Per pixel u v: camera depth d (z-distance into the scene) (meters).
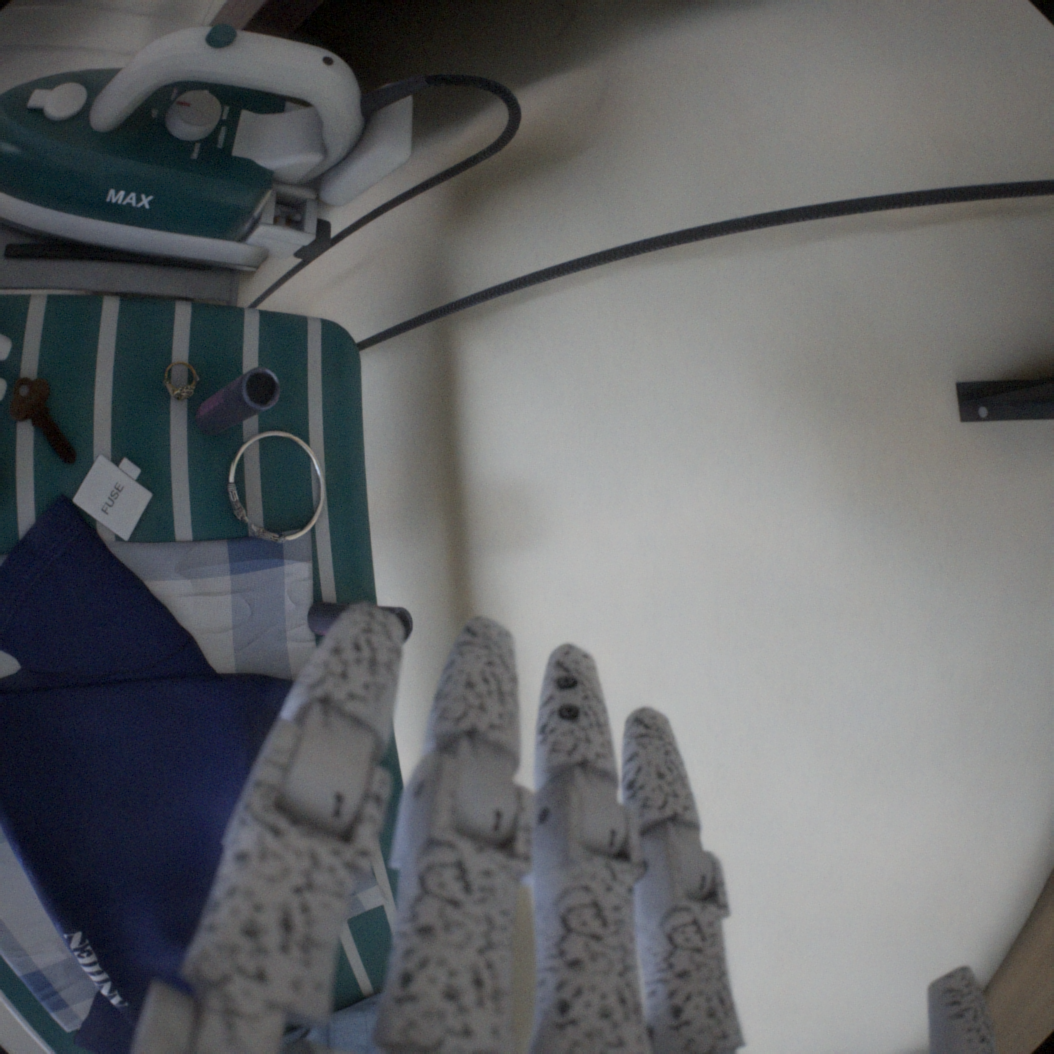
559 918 0.056
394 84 0.201
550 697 0.094
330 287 0.556
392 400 0.497
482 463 0.433
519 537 0.417
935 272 0.215
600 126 0.333
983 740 0.214
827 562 0.279
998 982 0.151
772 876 0.301
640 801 0.086
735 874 0.319
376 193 0.498
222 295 0.277
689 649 0.338
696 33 0.267
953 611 0.230
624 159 0.326
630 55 0.305
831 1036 0.248
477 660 0.084
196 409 0.254
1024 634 0.200
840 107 0.223
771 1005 0.290
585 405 0.371
